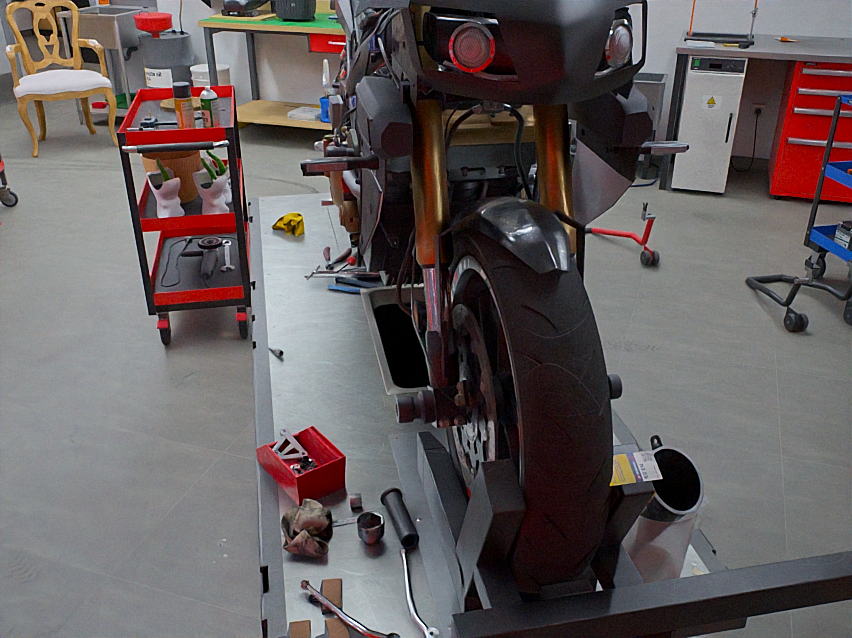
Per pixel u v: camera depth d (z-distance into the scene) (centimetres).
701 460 277.0
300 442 168.2
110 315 370.8
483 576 113.5
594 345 104.8
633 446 110.4
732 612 111.5
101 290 393.8
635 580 112.8
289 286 236.8
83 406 305.7
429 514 150.6
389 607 131.2
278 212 290.8
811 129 481.9
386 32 141.6
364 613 130.1
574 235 130.2
